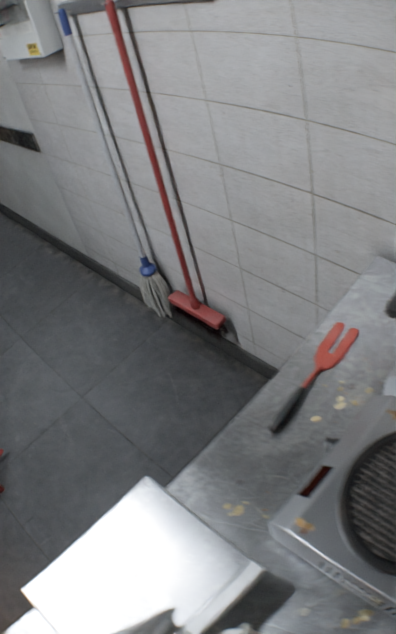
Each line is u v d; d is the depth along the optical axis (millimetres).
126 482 1709
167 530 606
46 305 2516
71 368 2166
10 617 1338
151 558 579
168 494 650
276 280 1436
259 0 784
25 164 2359
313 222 1147
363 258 1098
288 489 705
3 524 1640
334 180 1002
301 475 717
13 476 1800
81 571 576
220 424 1816
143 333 2232
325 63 799
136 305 2372
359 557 481
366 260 1094
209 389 1942
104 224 2109
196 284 1846
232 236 1450
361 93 791
